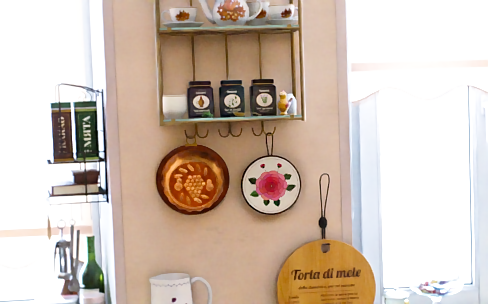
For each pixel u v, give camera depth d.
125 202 2.705
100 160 2.754
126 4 2.664
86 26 2.952
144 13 2.672
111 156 2.689
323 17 2.731
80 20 2.955
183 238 2.732
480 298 3.246
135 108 2.689
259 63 2.705
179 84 2.698
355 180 3.185
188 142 2.713
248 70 2.717
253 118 2.539
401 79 3.086
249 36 2.710
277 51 2.723
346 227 2.783
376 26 3.063
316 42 2.734
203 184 2.652
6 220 2.974
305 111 2.553
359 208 3.194
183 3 2.682
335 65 2.745
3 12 2.926
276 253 2.767
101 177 2.955
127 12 2.666
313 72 2.739
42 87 2.957
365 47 3.065
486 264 3.240
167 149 2.708
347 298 2.759
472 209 3.239
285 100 2.567
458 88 3.110
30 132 2.963
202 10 2.690
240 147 2.731
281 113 2.570
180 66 2.694
